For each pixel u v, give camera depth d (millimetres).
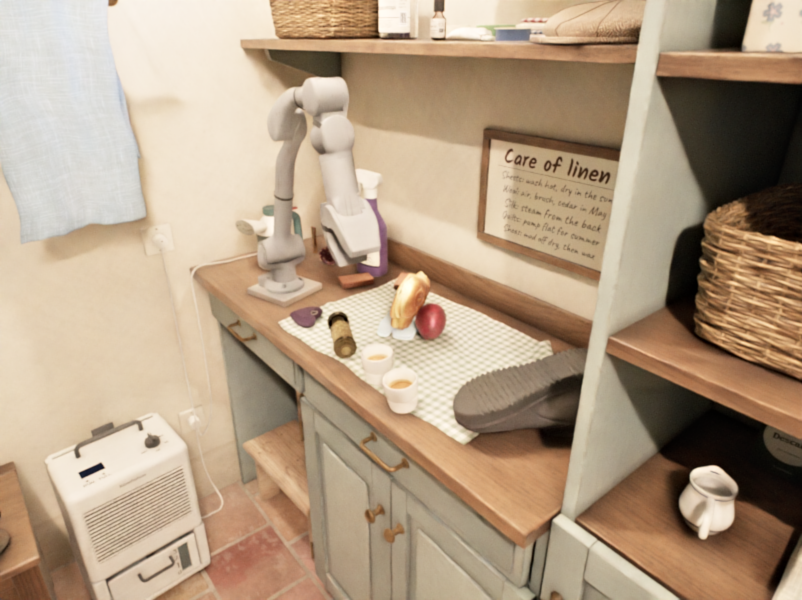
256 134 1726
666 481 890
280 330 1349
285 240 1452
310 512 1559
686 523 810
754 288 601
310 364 1216
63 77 1167
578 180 1170
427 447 968
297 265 1717
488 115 1322
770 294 592
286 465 1843
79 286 1559
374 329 1345
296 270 1682
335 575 1550
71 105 1192
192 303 1783
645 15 558
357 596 1464
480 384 978
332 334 1252
